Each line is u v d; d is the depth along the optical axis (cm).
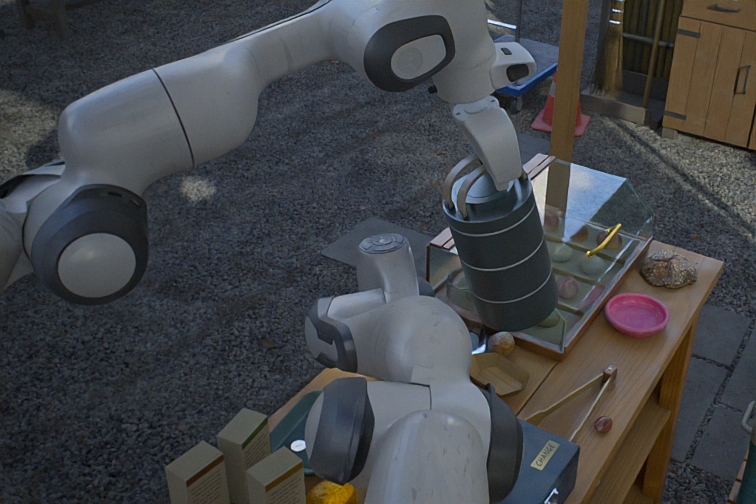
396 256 127.0
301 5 602.4
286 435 138.3
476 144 116.9
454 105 123.9
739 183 419.8
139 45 513.3
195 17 564.5
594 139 451.2
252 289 316.1
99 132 87.4
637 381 157.0
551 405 146.6
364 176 397.4
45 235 84.2
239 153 406.8
